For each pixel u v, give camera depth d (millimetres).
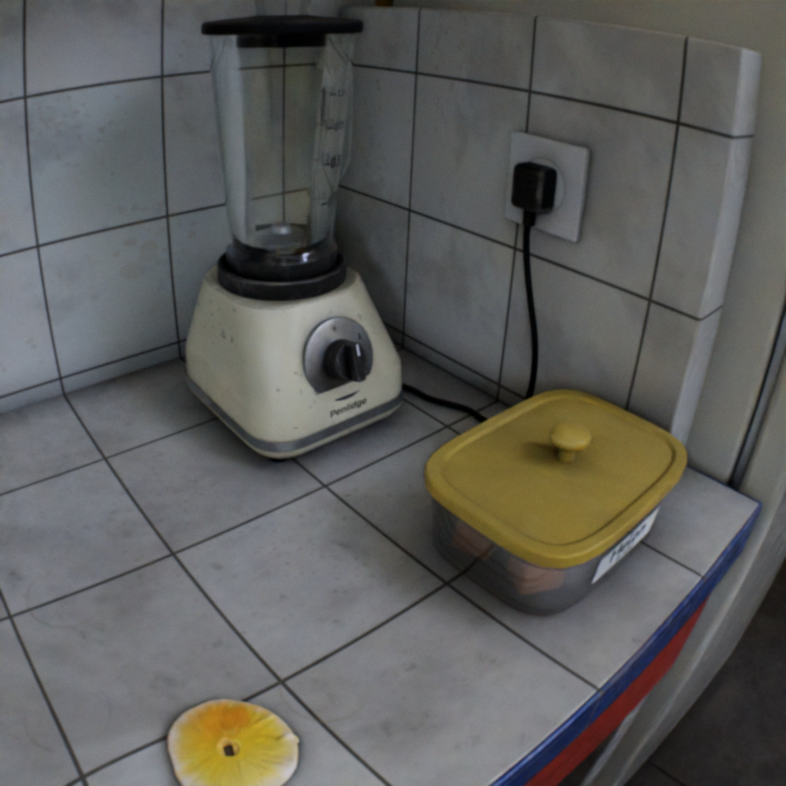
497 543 434
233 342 589
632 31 497
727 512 551
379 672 400
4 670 347
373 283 831
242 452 615
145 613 424
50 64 550
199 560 482
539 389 672
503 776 323
